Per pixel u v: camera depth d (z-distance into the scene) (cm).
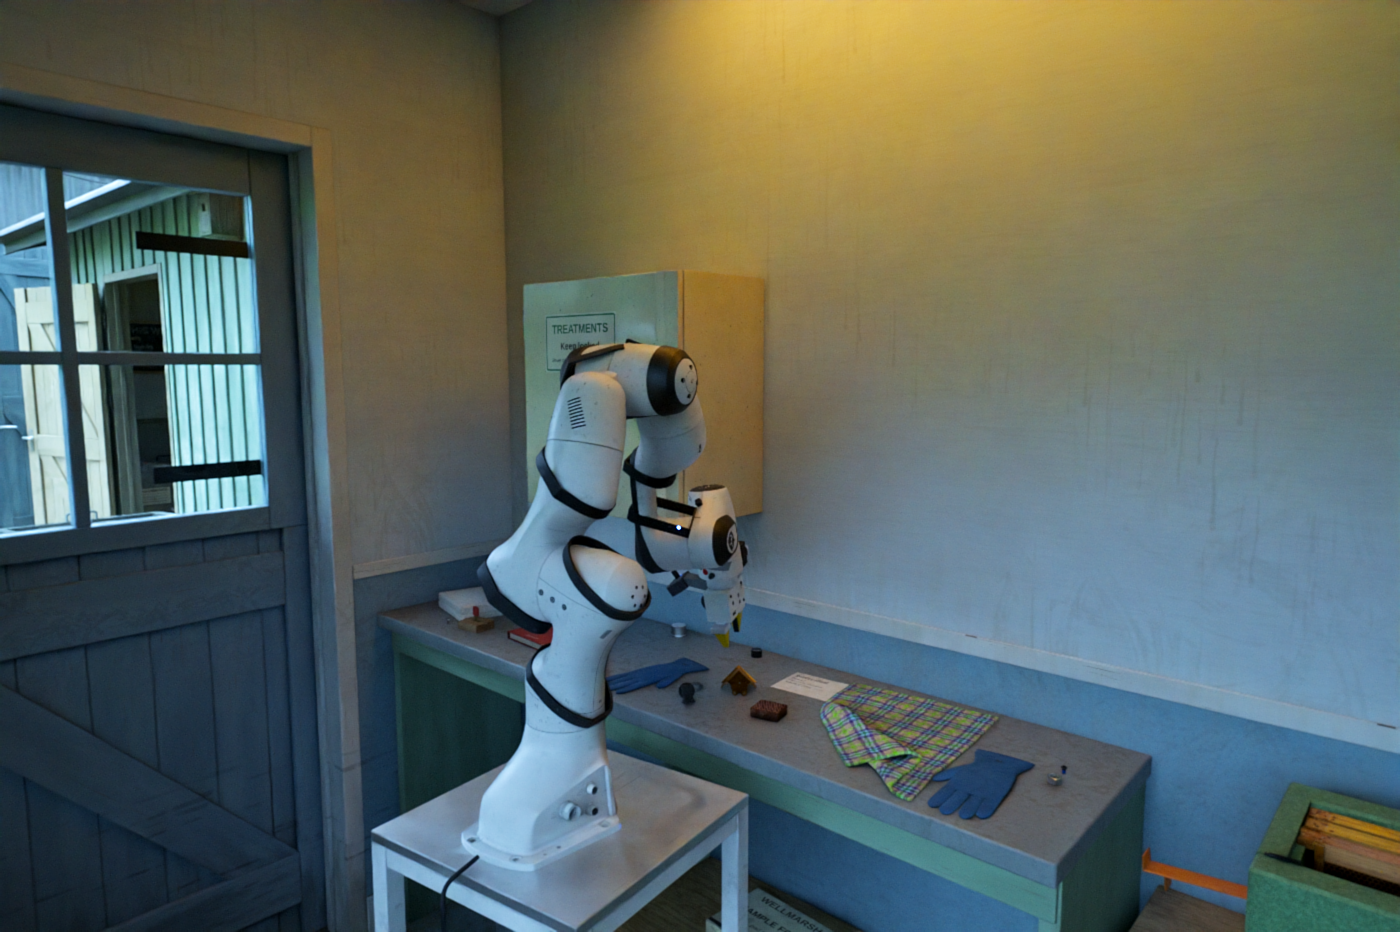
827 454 186.7
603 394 121.7
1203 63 135.2
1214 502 139.2
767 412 196.4
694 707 168.4
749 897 193.1
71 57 175.7
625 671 188.2
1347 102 124.1
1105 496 150.0
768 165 190.5
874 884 188.2
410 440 236.7
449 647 210.1
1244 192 133.1
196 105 192.4
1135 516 147.1
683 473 179.0
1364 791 129.6
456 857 114.8
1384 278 123.0
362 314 224.1
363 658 231.4
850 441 182.6
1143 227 142.6
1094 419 150.1
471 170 244.5
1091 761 145.8
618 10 216.3
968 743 151.5
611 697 125.3
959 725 159.1
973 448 164.9
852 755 146.3
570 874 110.9
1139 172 142.3
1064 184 150.1
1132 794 140.8
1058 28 148.7
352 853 233.0
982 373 162.5
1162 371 142.5
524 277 249.8
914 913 182.2
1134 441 146.2
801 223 186.1
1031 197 153.9
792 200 187.1
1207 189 136.2
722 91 197.1
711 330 181.6
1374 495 125.8
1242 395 135.4
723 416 186.6
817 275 184.6
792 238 187.9
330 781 234.7
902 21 167.2
